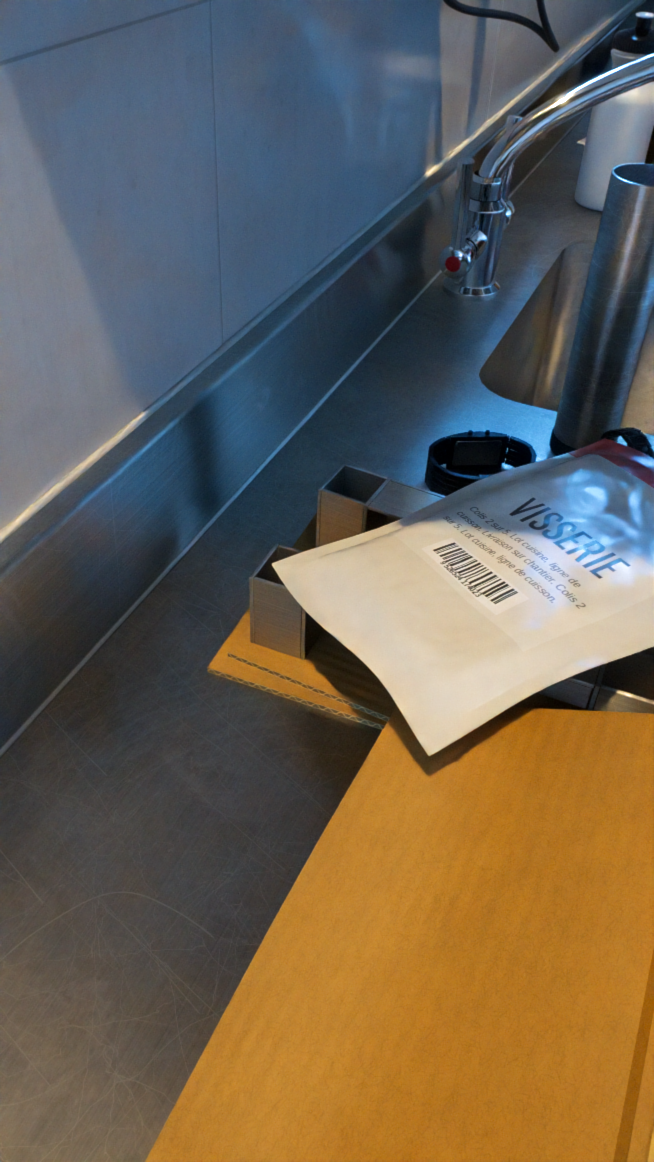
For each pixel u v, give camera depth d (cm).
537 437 74.8
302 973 35.0
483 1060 30.4
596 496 52.3
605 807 37.4
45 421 47.8
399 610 46.6
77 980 40.2
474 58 95.1
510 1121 28.6
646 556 47.7
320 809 47.3
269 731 51.0
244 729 51.0
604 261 62.0
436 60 85.1
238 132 56.9
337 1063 31.7
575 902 34.2
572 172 125.9
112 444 53.5
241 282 63.0
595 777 38.8
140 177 49.2
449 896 36.0
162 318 55.2
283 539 63.8
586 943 32.7
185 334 58.2
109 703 52.1
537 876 35.6
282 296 69.0
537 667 42.9
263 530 64.5
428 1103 29.8
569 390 68.6
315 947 35.8
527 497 53.3
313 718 51.8
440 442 69.0
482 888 35.9
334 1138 29.7
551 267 102.0
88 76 43.3
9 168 40.4
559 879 35.2
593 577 46.8
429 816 39.8
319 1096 31.0
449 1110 29.4
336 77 67.1
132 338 52.9
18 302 43.4
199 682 53.6
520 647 43.3
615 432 63.2
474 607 46.1
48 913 42.5
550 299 107.7
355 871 38.4
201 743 50.2
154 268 52.9
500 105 109.2
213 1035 33.9
